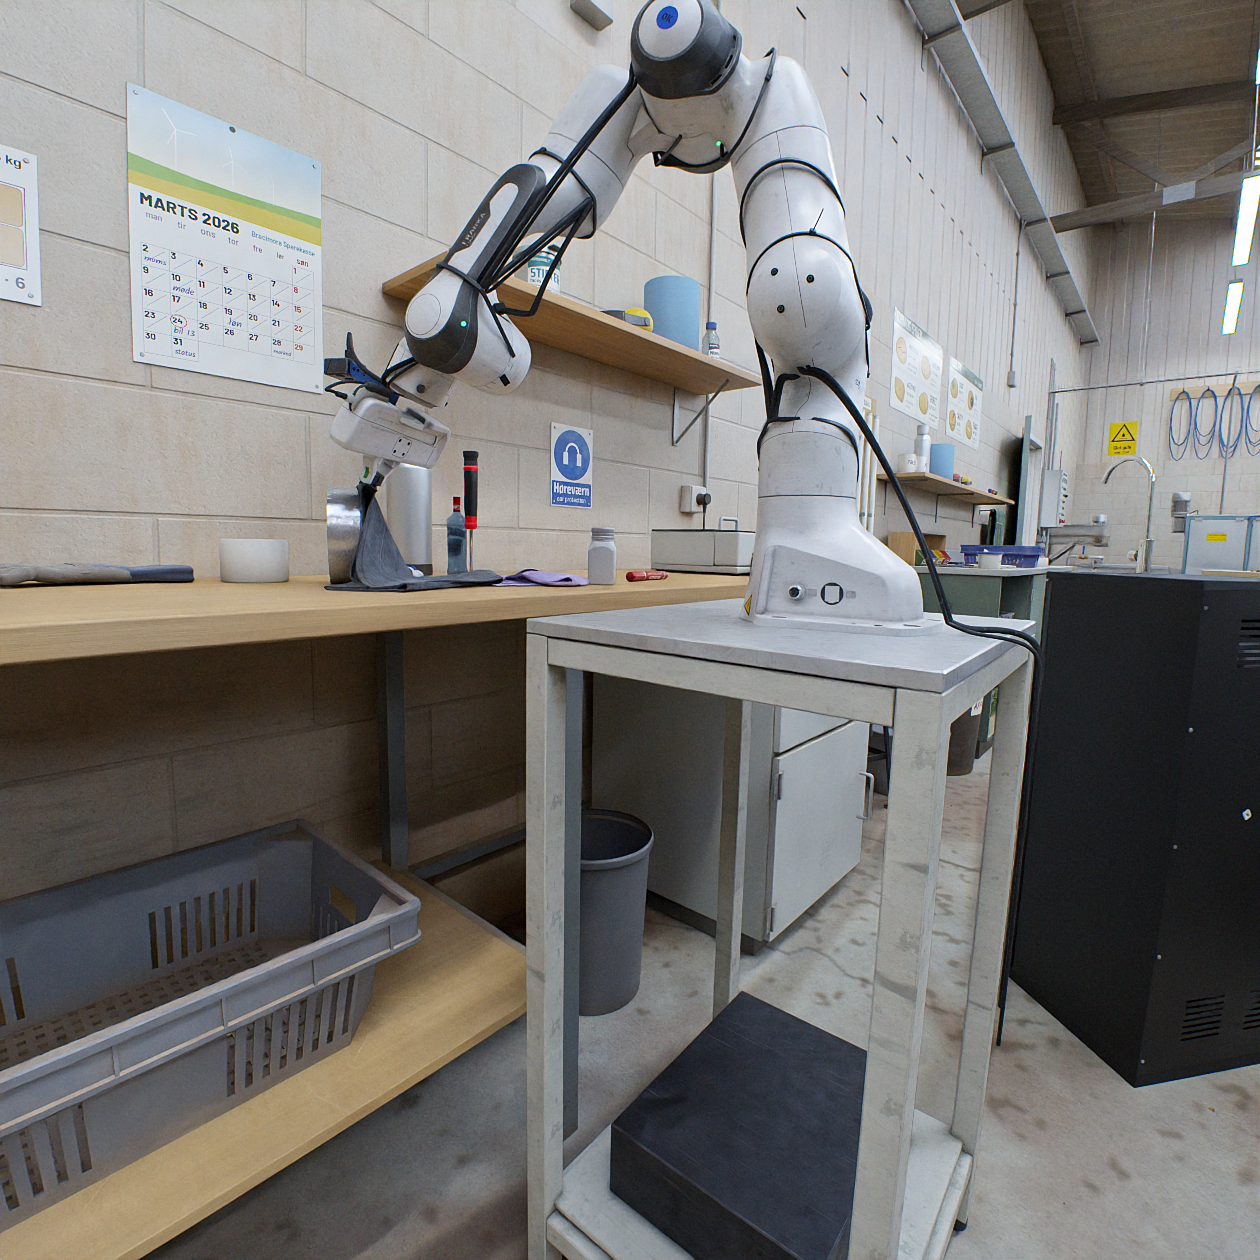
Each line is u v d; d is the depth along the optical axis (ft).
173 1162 2.195
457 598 2.513
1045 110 18.489
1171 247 25.178
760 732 4.786
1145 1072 3.759
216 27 3.356
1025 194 15.478
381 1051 2.754
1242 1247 2.818
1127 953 3.837
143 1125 2.188
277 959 2.443
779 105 2.209
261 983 2.383
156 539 3.405
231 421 3.622
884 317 10.486
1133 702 3.834
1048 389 21.784
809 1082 2.831
